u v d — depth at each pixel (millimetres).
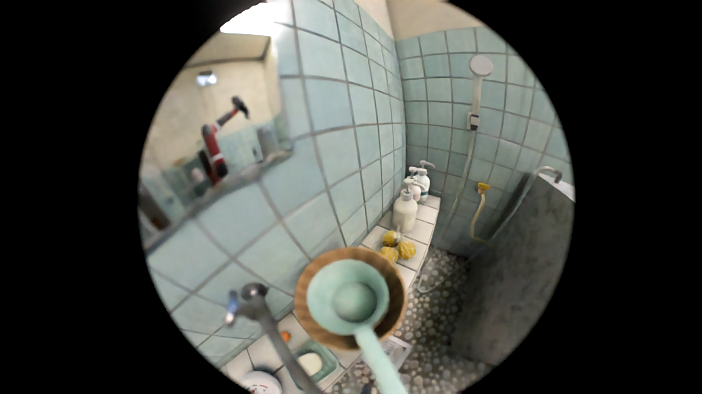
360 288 263
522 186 199
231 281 102
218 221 90
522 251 137
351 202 308
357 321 190
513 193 241
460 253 584
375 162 346
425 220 442
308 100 141
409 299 479
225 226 99
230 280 101
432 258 651
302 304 173
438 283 501
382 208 483
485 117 218
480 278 313
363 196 350
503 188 277
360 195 331
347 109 207
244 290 117
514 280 123
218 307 73
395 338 315
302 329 177
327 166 219
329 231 273
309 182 198
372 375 172
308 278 227
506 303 107
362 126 259
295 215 192
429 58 208
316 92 144
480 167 330
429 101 336
